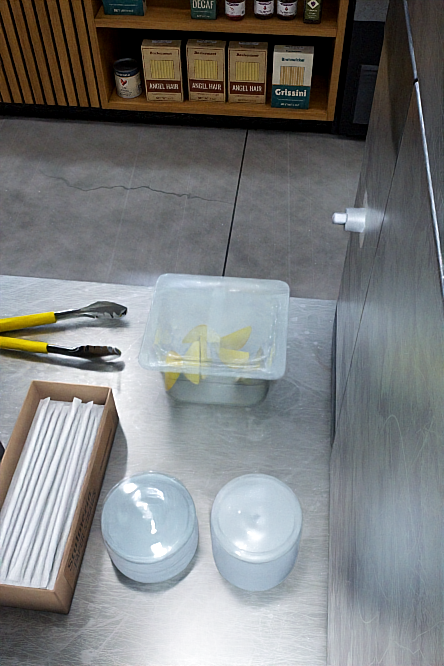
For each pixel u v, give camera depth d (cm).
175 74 257.9
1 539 68.8
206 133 275.3
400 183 43.3
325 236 233.2
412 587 30.5
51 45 251.6
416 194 37.4
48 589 63.6
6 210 244.8
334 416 76.8
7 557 68.4
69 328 94.1
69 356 90.8
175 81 260.1
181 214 242.0
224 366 89.4
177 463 80.0
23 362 90.3
